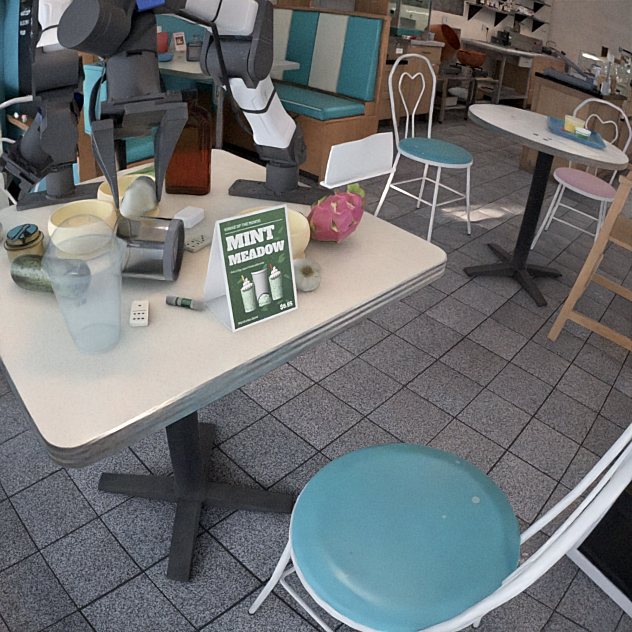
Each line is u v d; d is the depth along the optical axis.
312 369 1.764
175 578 1.067
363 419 1.593
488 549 0.731
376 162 0.789
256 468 1.402
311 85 3.299
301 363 1.784
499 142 4.650
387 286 0.778
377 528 0.761
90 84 1.536
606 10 6.621
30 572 1.008
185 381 0.577
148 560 1.117
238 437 1.489
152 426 0.544
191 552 1.119
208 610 1.029
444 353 1.896
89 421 0.509
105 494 1.258
